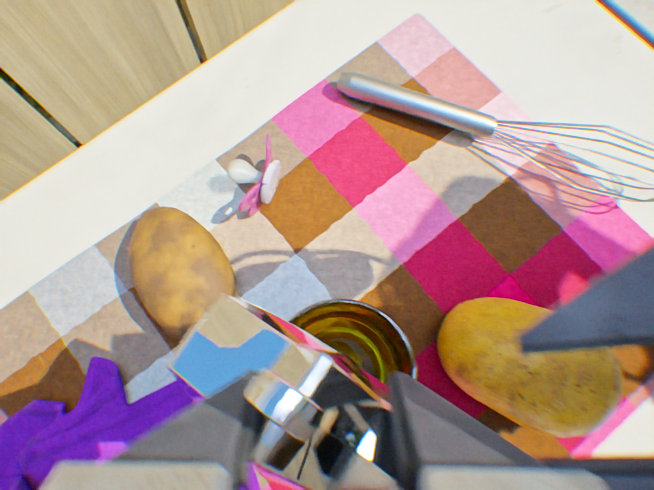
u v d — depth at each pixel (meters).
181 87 0.395
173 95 0.393
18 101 0.393
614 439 0.322
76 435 0.308
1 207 0.370
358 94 0.370
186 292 0.300
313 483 0.115
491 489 0.081
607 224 0.357
